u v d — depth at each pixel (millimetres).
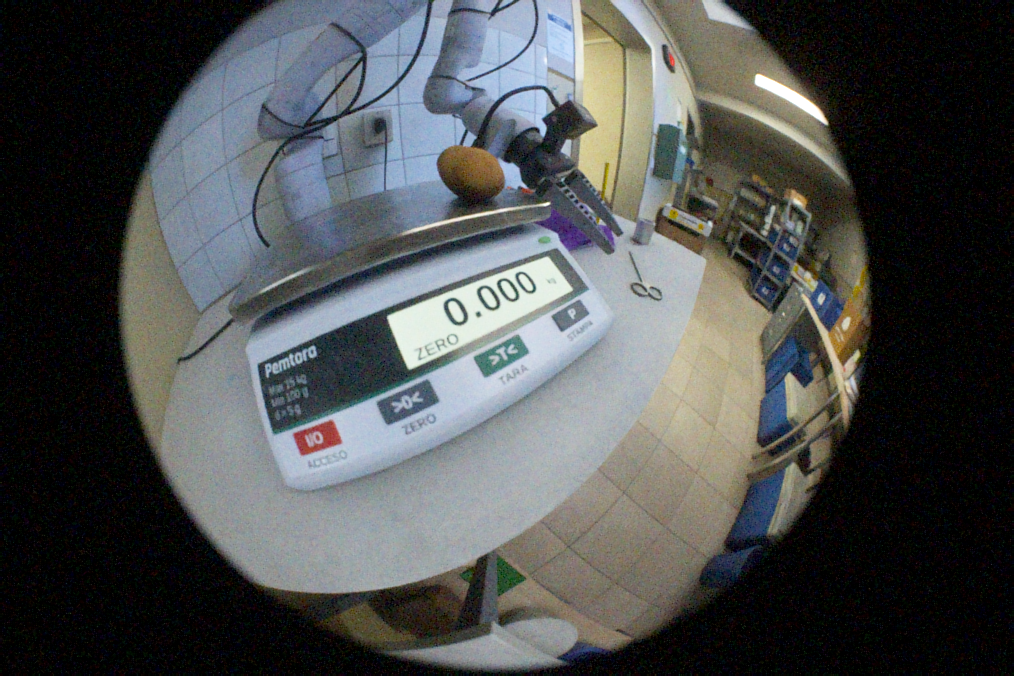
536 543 432
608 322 165
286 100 104
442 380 114
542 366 133
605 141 1768
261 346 84
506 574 267
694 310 1432
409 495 88
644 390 141
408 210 164
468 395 113
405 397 102
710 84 826
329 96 159
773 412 392
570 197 235
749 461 352
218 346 141
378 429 91
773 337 785
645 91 789
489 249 164
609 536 398
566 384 154
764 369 775
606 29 467
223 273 236
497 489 95
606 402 138
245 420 87
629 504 496
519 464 108
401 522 72
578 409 137
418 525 72
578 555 358
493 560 229
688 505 374
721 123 1721
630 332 193
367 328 116
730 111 930
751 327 1173
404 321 124
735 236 2992
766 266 1249
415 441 94
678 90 905
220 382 102
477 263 158
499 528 75
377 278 134
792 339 492
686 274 290
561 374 161
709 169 3010
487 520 79
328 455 73
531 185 239
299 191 213
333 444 77
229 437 63
